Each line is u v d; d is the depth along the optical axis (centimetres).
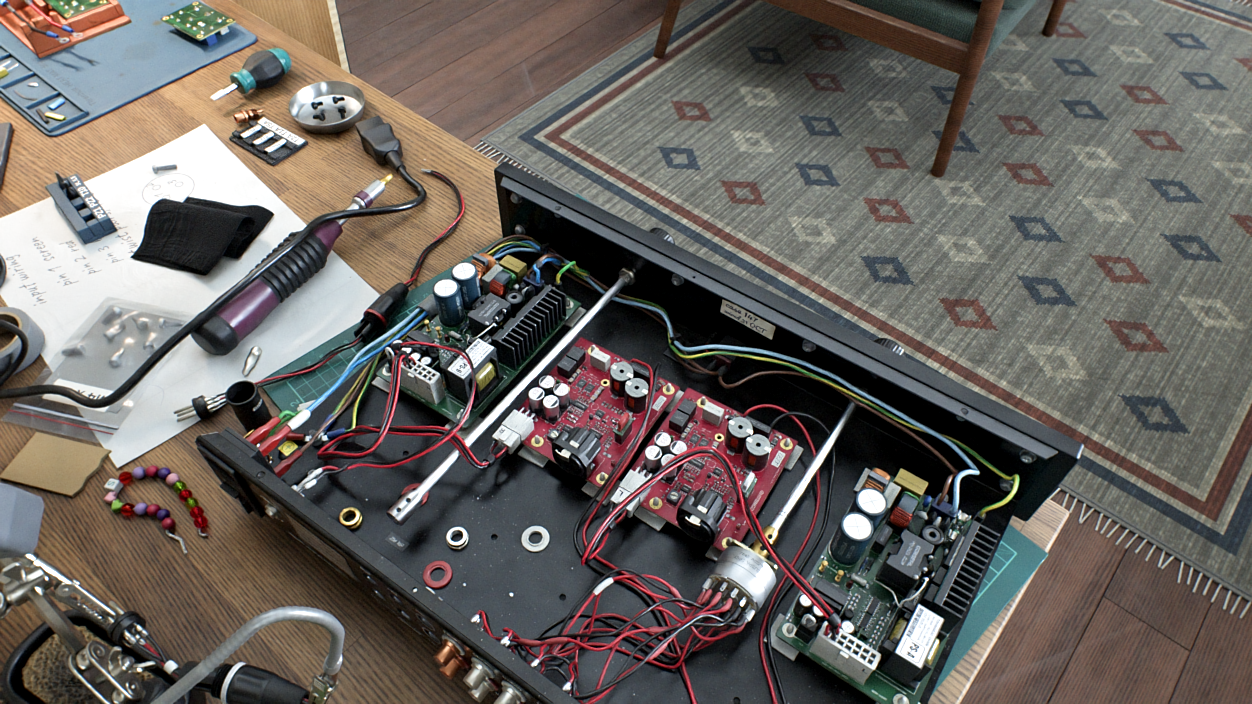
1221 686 120.9
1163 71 215.2
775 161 191.2
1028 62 217.0
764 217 179.6
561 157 190.9
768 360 55.4
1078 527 136.0
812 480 53.3
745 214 180.1
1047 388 152.5
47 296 65.1
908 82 210.9
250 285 61.8
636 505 50.2
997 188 186.4
